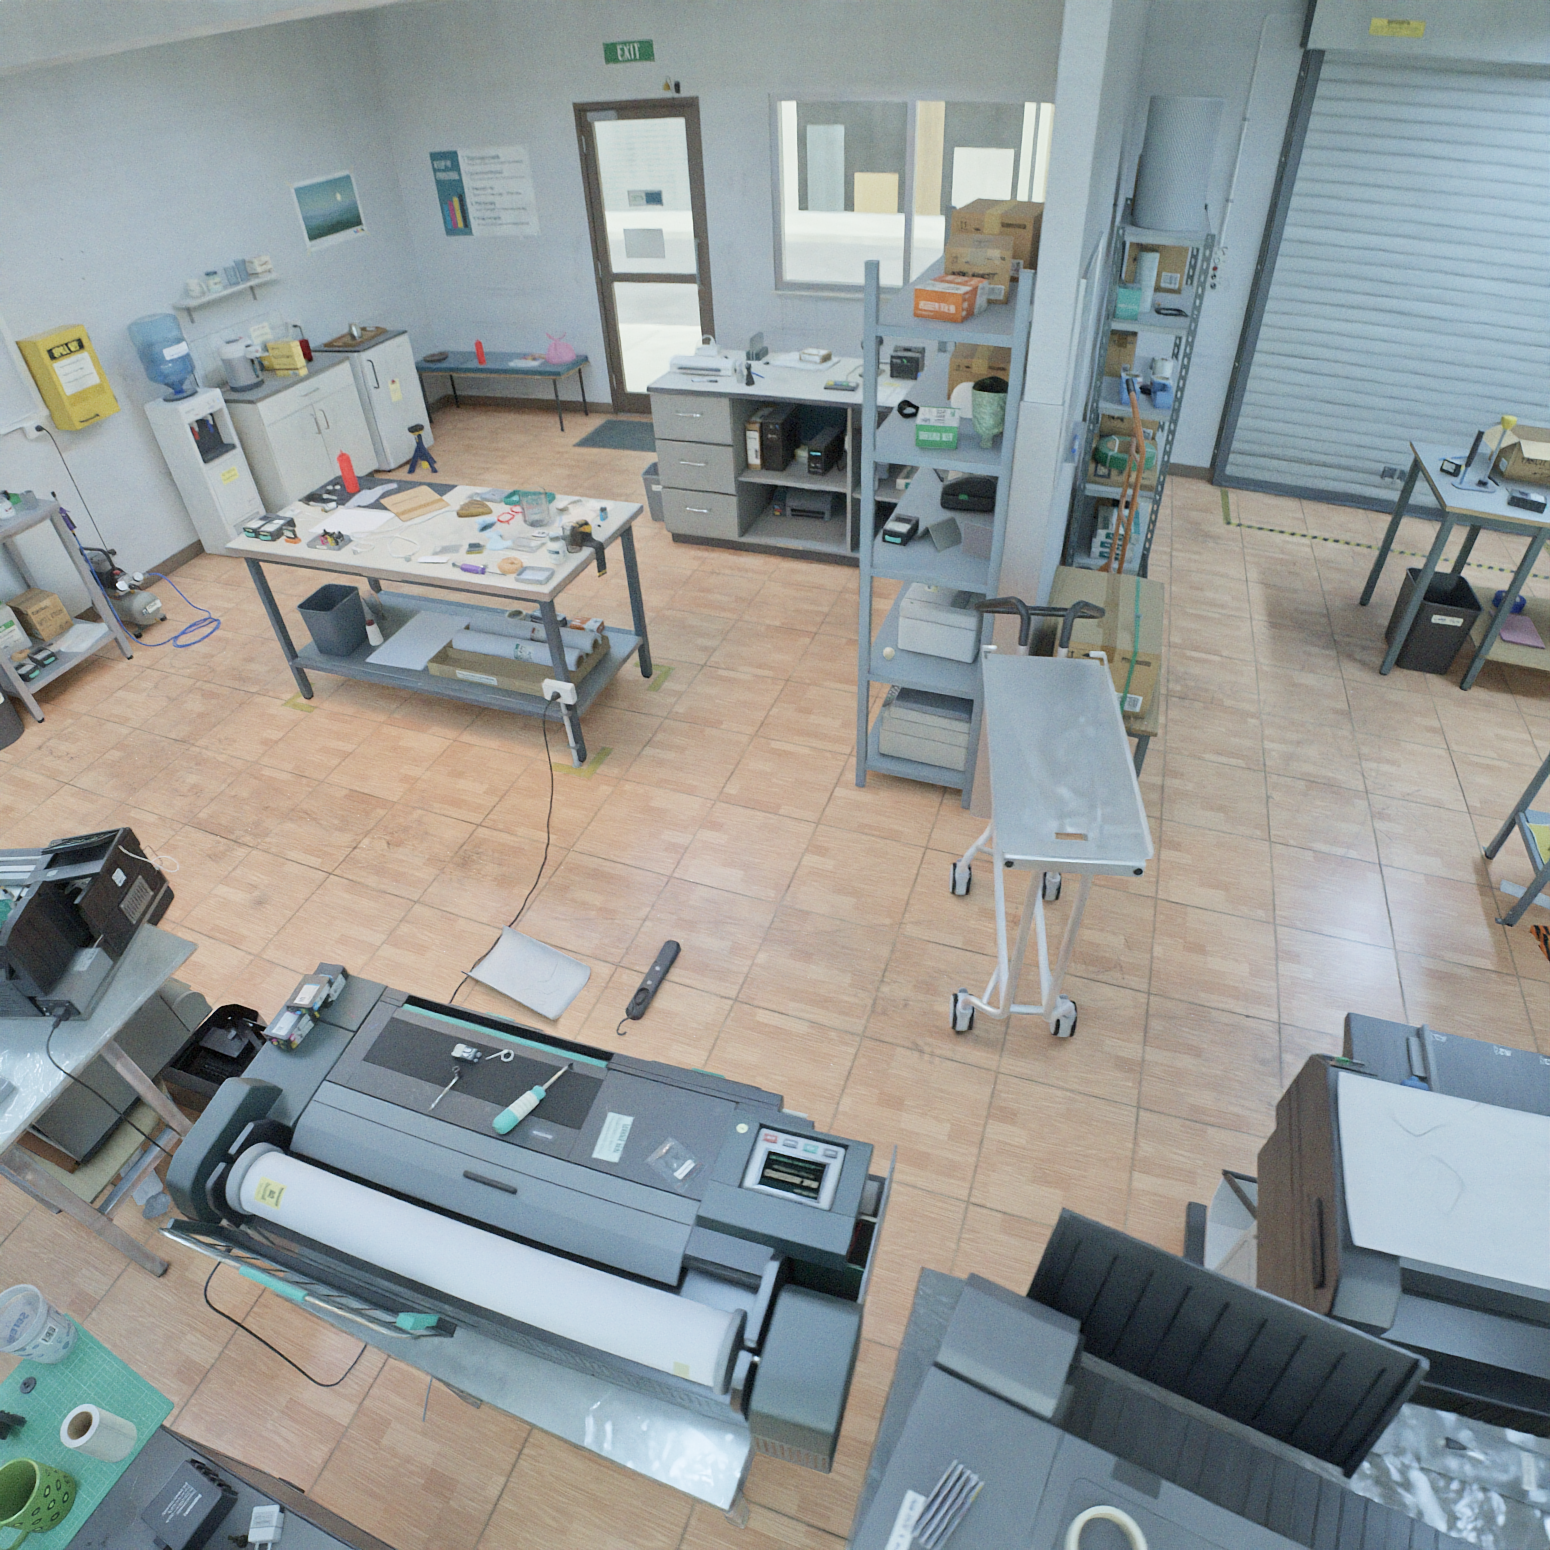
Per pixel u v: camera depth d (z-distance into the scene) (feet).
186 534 16.710
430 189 19.533
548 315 20.704
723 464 14.776
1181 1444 3.689
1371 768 11.174
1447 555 15.593
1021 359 7.408
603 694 12.854
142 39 7.921
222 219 15.747
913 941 9.389
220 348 15.651
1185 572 15.124
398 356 18.855
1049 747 7.058
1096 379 12.665
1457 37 11.536
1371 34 11.889
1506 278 13.827
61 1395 4.076
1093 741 7.098
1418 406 15.589
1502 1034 8.129
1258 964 8.953
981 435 8.373
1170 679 12.756
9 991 5.709
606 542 10.855
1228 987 8.762
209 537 16.669
